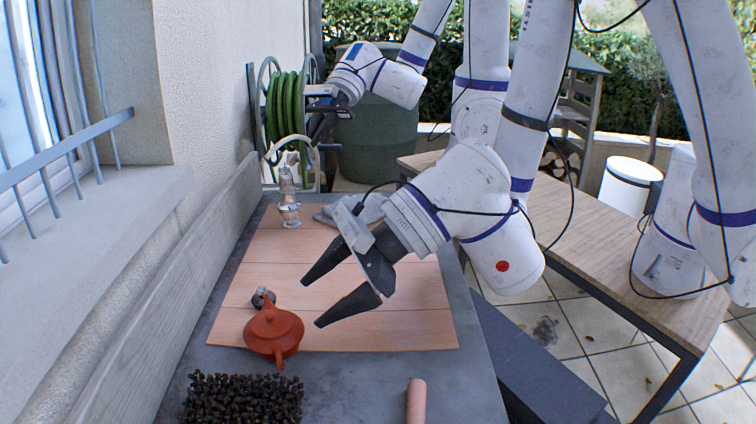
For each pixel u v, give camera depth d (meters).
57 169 0.532
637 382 1.250
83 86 0.569
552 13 0.446
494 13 0.764
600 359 1.405
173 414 0.408
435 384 0.477
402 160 1.246
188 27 0.663
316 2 1.952
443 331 0.563
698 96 0.297
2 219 0.383
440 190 0.474
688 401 1.091
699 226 0.443
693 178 0.426
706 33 0.273
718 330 1.403
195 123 0.748
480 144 0.482
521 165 0.567
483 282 1.972
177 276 0.519
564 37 0.461
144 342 0.407
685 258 0.557
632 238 0.787
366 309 0.465
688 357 0.473
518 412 1.048
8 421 0.195
